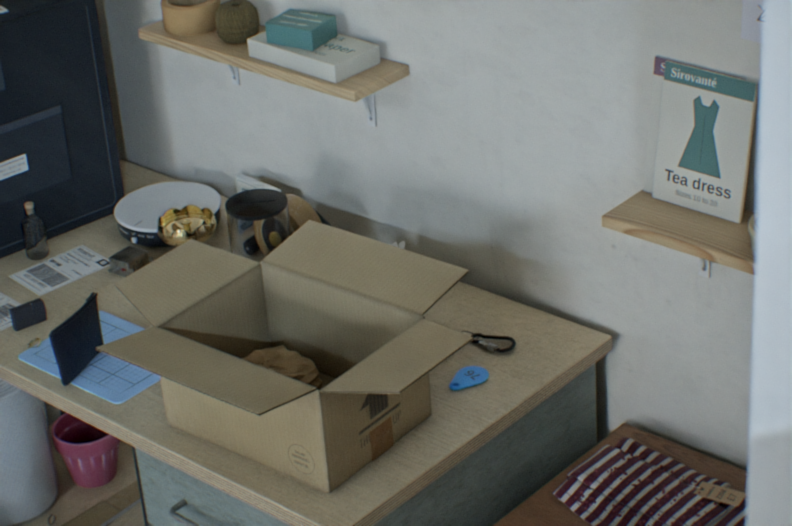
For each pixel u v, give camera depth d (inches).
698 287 104.35
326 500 96.42
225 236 123.98
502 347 108.89
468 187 113.77
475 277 116.72
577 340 109.02
